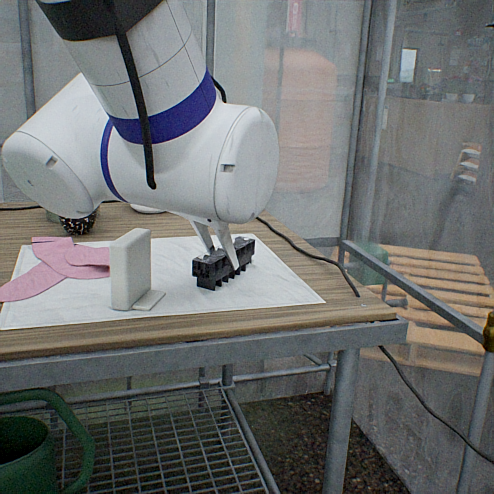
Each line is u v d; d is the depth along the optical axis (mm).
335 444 817
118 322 671
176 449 1522
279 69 1451
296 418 1687
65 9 314
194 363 654
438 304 1207
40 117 475
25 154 457
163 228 1074
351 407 800
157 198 443
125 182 448
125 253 672
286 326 692
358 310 739
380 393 1843
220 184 399
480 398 921
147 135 375
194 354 650
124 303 692
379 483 1433
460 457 1547
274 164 462
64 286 768
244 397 1783
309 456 1521
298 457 1515
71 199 482
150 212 1180
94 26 318
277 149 461
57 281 779
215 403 1742
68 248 906
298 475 1447
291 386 1859
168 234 1037
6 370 584
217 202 409
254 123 415
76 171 459
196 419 1657
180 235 1034
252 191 434
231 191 405
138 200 462
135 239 696
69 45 343
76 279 795
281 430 1627
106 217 1133
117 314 689
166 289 775
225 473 1442
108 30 318
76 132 461
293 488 1401
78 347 614
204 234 789
